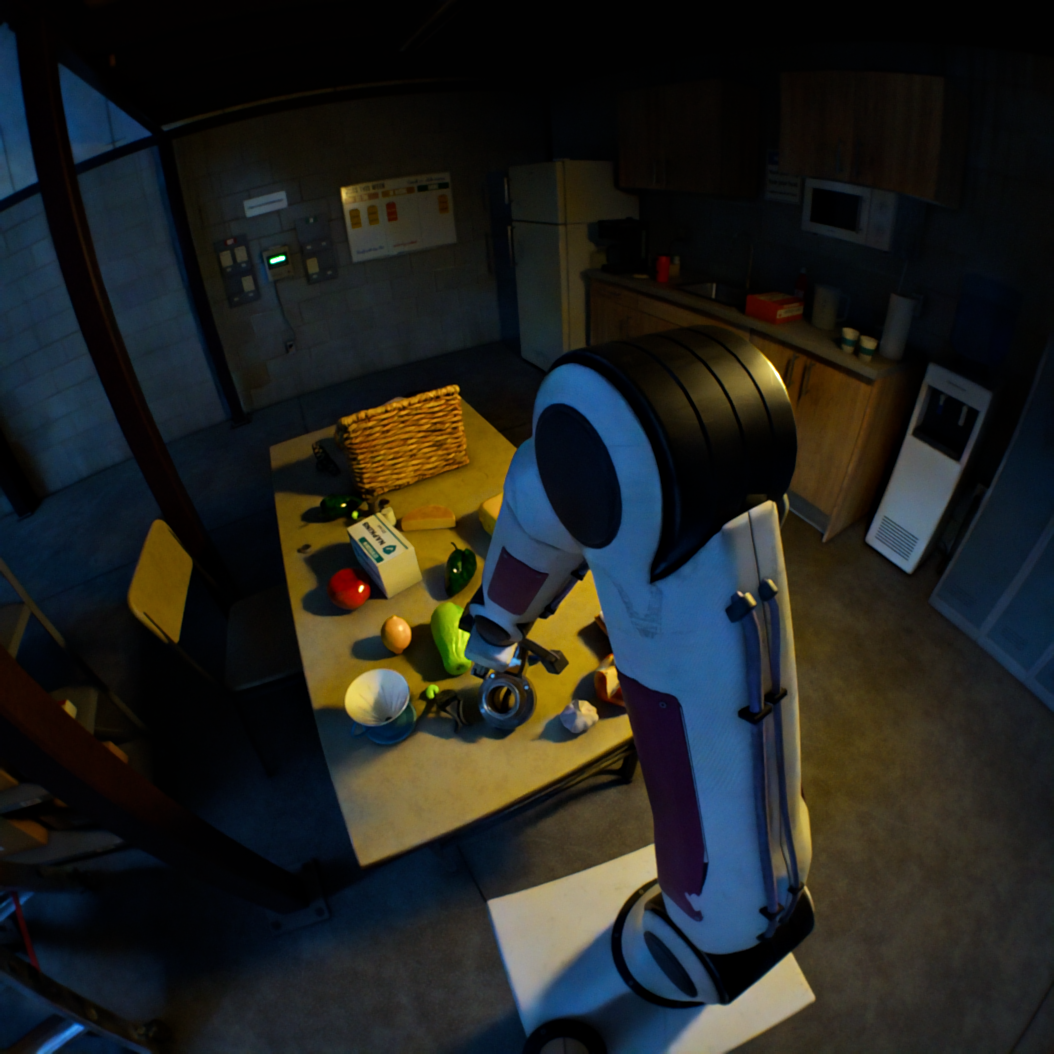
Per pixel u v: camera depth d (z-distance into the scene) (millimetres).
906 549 1891
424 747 782
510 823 1316
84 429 3128
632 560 188
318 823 1310
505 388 3741
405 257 3811
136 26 932
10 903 681
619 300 2947
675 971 268
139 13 901
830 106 1380
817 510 2211
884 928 873
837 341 1847
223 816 1299
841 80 1265
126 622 2001
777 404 179
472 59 2915
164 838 657
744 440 172
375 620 1015
